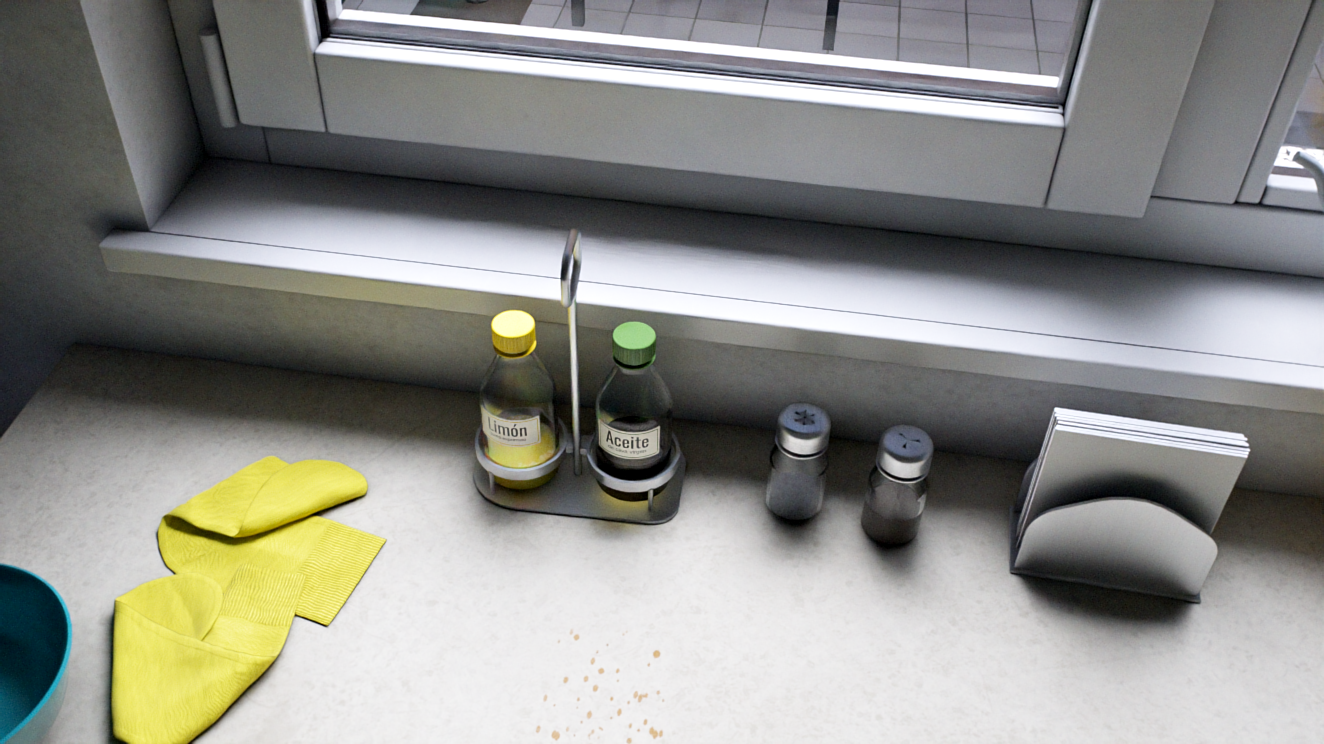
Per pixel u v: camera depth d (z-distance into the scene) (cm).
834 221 97.4
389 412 99.6
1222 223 92.2
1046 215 94.1
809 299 91.1
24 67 87.3
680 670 82.6
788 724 79.9
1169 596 87.6
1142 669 83.4
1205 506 84.1
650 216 98.1
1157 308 91.2
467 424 98.8
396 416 99.3
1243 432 92.0
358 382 102.0
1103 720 80.5
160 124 95.2
